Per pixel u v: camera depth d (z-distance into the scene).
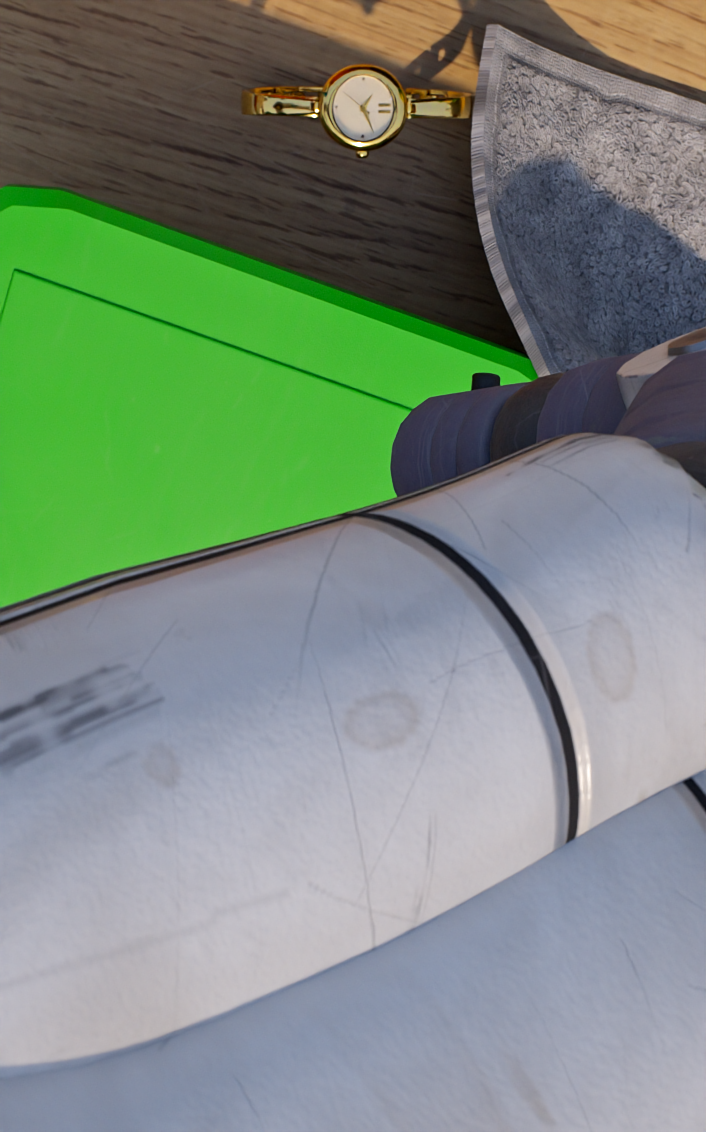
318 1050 0.083
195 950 0.081
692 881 0.093
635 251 0.544
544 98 0.522
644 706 0.092
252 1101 0.081
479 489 0.096
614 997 0.089
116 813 0.080
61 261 0.469
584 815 0.092
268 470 0.485
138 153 0.536
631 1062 0.088
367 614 0.088
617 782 0.092
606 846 0.092
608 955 0.089
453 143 0.540
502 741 0.088
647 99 0.535
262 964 0.083
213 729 0.083
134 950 0.080
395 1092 0.083
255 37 0.529
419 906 0.087
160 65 0.530
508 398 0.152
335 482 0.487
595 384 0.141
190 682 0.084
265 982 0.083
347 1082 0.083
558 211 0.529
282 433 0.483
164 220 0.541
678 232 0.545
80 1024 0.079
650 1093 0.088
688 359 0.129
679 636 0.092
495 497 0.095
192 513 0.487
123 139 0.534
